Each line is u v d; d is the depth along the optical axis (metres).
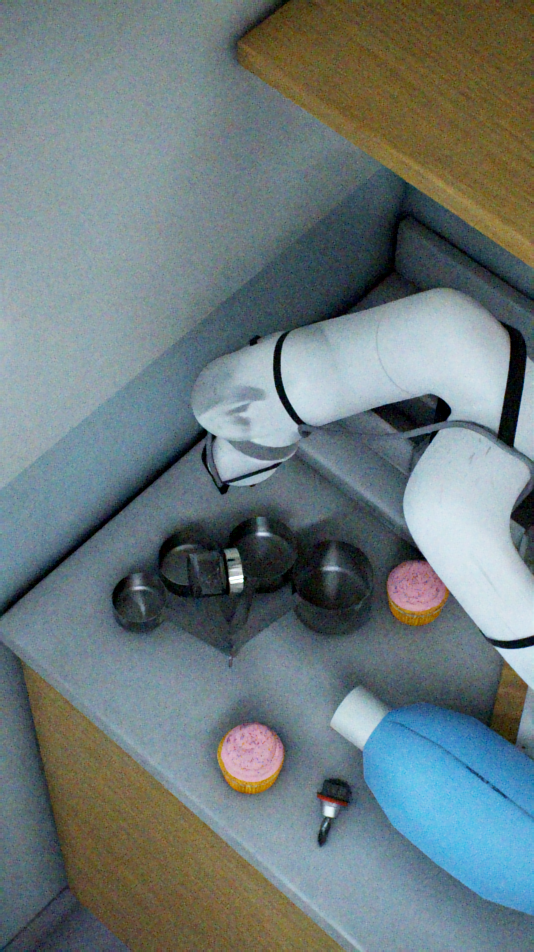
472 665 1.818
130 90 1.471
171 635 1.828
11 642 1.831
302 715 1.786
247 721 1.781
